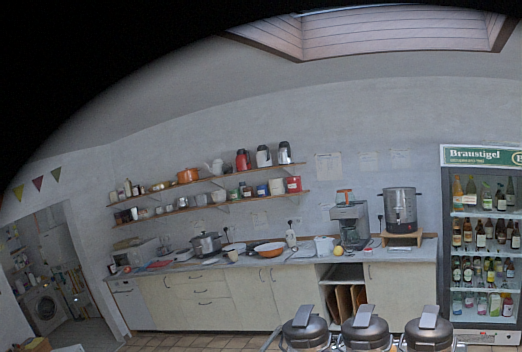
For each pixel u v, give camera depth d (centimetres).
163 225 320.6
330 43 123.4
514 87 200.2
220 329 336.9
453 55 138.0
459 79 202.1
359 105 228.5
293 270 284.6
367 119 237.9
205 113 232.1
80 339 368.4
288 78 176.6
